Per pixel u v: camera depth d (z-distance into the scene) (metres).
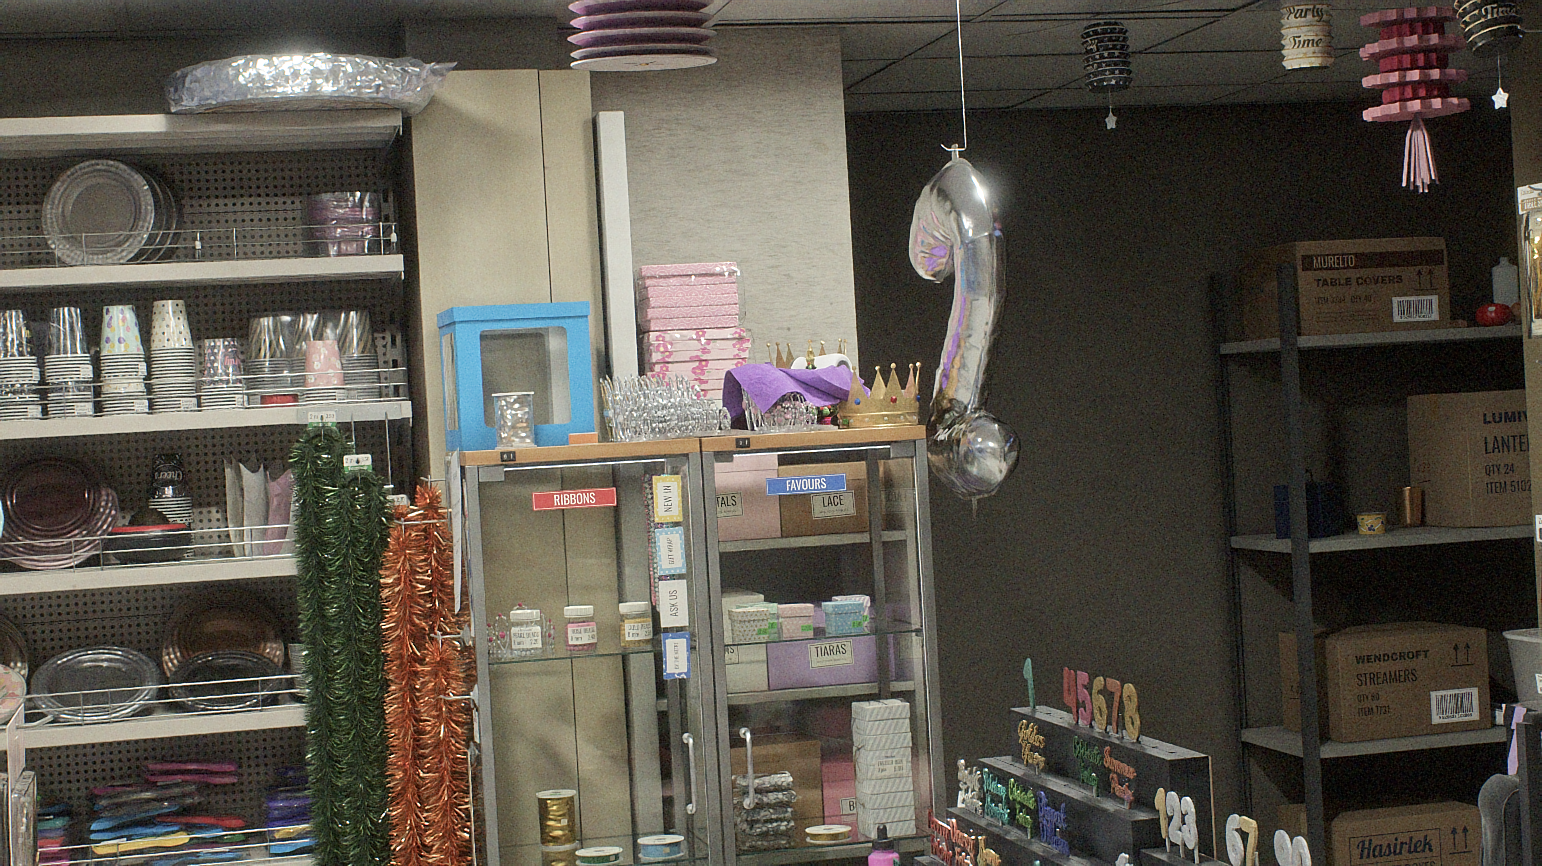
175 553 4.630
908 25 5.361
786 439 4.429
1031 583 6.985
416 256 4.730
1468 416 6.834
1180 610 7.088
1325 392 7.197
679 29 2.620
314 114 4.490
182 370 4.636
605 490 4.360
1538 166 5.379
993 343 4.414
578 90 4.755
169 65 4.976
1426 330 6.731
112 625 4.941
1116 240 7.053
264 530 4.765
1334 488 6.870
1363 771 7.214
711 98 5.232
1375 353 7.235
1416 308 6.787
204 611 4.841
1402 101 4.762
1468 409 6.835
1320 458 7.192
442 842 4.402
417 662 4.500
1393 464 7.245
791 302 5.268
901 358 6.904
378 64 4.370
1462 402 6.848
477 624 4.299
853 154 6.877
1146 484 7.067
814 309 5.279
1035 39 5.683
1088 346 7.031
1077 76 6.372
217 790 4.917
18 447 4.836
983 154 6.964
